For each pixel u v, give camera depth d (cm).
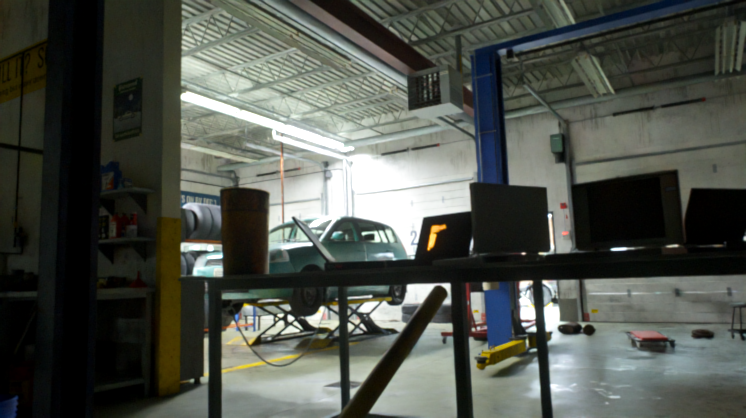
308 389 467.8
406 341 68.0
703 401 377.5
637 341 650.0
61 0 228.2
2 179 628.2
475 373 516.6
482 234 158.0
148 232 487.4
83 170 237.8
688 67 975.1
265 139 1471.5
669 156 971.9
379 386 61.3
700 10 573.1
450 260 166.4
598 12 819.1
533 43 660.2
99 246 500.2
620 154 1013.5
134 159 507.1
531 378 482.0
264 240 199.7
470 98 1013.0
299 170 1411.2
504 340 634.0
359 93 1137.7
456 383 152.7
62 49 224.5
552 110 989.4
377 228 955.2
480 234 157.6
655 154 979.1
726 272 123.0
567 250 1052.5
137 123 509.1
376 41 726.8
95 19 242.3
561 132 1078.4
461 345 152.9
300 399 428.7
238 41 884.2
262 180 1474.0
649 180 155.4
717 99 947.9
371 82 1084.8
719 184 929.5
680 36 908.3
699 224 174.5
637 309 976.0
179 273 489.7
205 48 780.6
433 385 465.7
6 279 500.3
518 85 1131.9
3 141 634.8
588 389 428.4
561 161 1056.0
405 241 1227.1
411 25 842.0
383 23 825.4
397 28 858.8
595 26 621.1
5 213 617.9
